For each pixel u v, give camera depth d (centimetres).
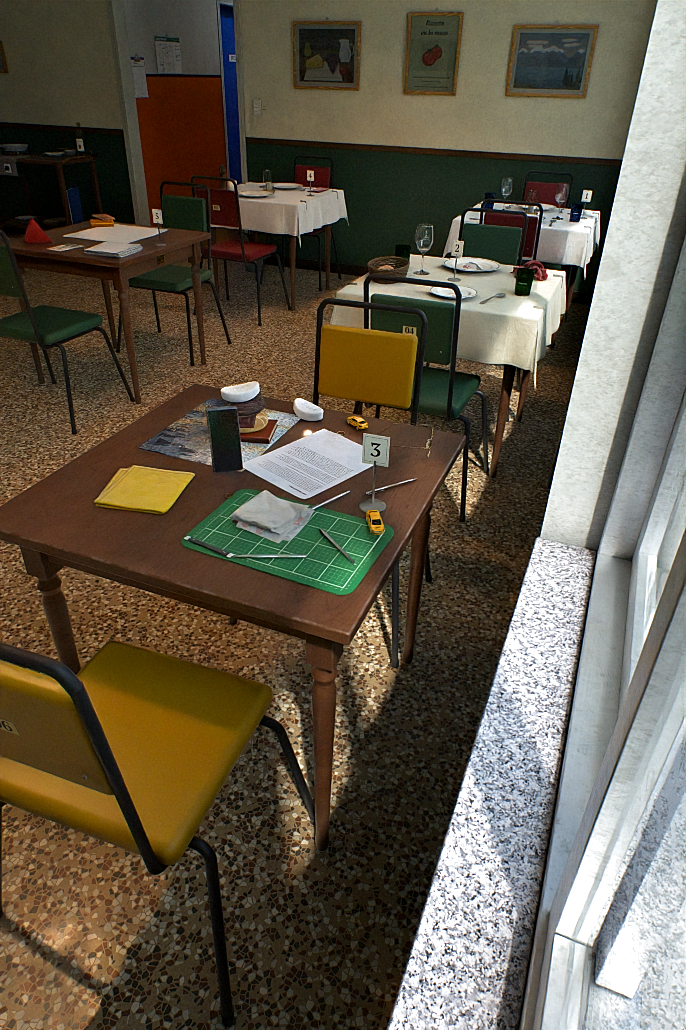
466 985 53.2
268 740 184.4
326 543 131.5
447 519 278.2
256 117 575.2
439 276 308.3
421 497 147.1
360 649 214.3
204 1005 131.9
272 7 529.7
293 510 138.7
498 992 52.9
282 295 550.7
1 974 135.7
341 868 155.2
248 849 158.5
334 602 117.3
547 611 90.8
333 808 167.8
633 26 453.5
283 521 135.3
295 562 126.2
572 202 517.4
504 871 60.9
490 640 219.0
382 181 562.0
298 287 572.2
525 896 59.1
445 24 491.8
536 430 350.2
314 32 526.3
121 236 366.0
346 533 134.5
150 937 142.0
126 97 612.5
